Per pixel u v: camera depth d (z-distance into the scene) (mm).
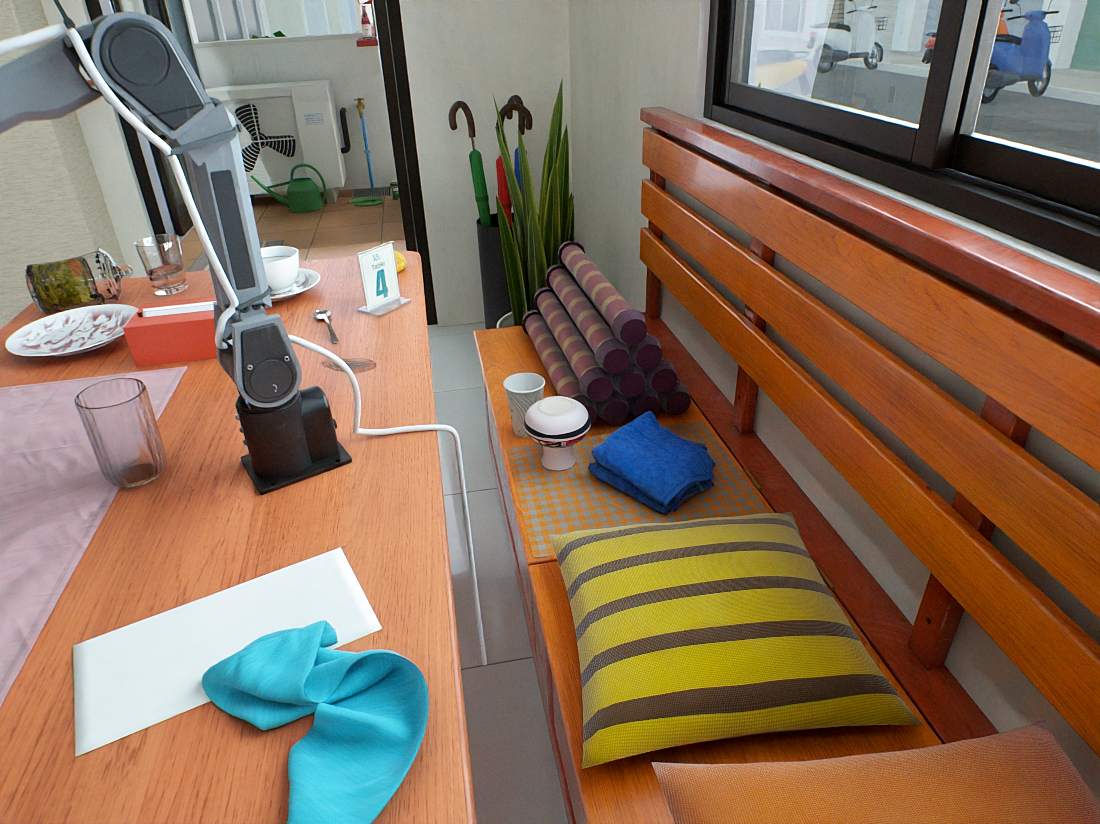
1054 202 736
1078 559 617
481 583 1655
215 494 724
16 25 2006
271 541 658
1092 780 683
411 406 869
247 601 589
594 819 739
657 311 1863
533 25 2462
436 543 649
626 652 815
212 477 751
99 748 474
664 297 1830
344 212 4632
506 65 2510
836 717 774
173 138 549
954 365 746
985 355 700
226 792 445
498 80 2530
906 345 898
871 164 953
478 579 1666
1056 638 651
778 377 1152
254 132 4584
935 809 532
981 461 724
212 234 615
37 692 515
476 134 2607
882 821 527
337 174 4784
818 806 546
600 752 749
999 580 717
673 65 1561
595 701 786
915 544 849
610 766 791
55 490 736
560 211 2102
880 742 802
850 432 962
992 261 671
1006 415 706
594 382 1350
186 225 4358
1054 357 618
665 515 1169
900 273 815
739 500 1196
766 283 1152
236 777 454
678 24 1501
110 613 583
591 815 743
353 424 791
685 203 1599
